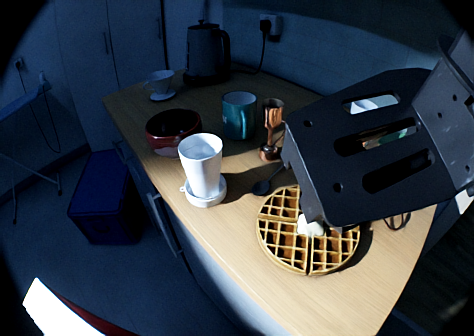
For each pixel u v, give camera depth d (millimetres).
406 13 404
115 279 1095
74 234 1281
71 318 230
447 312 814
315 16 633
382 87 85
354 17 536
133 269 1164
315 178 71
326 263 306
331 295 283
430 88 66
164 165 486
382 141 459
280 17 724
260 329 535
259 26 830
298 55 772
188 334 912
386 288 278
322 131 78
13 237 1123
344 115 80
